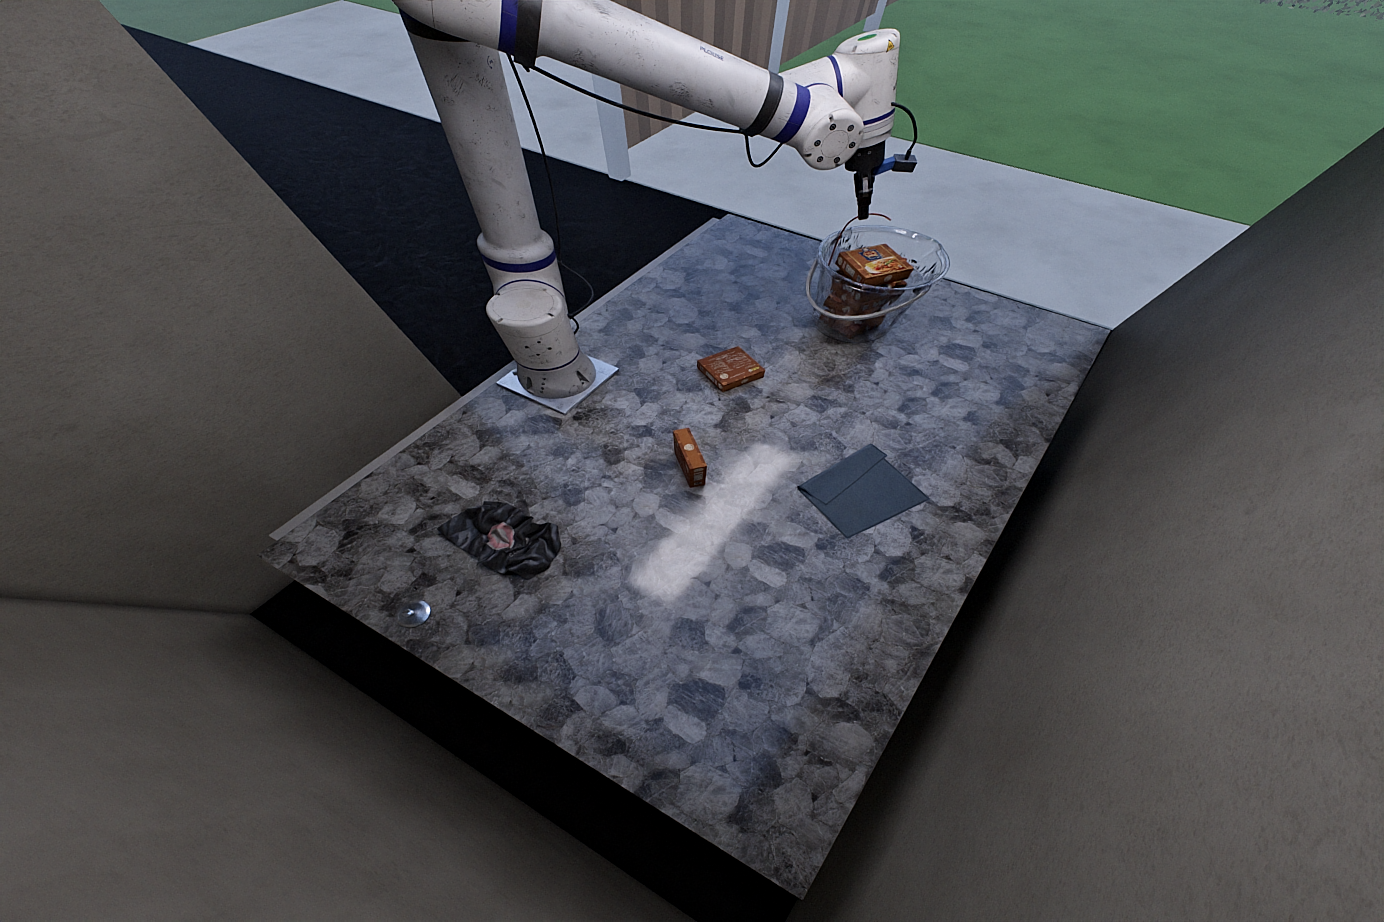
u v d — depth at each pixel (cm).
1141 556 104.6
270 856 76.7
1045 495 169.4
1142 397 157.8
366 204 285.5
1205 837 59.1
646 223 279.5
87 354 89.5
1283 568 74.8
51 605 109.6
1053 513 154.5
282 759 100.3
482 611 95.0
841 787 80.8
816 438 117.4
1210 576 85.4
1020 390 126.1
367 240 267.9
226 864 71.5
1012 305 143.0
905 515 107.0
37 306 80.9
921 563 101.3
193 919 61.9
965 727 115.8
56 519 102.1
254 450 126.6
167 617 131.4
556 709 86.3
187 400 107.1
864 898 104.2
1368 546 66.4
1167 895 58.3
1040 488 177.5
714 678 89.3
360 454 155.2
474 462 112.6
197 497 122.7
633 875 129.2
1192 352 149.9
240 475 128.0
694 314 139.2
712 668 90.2
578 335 134.2
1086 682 93.0
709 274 148.4
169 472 113.7
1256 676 67.1
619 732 84.6
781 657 91.3
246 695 115.6
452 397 171.4
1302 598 69.1
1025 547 154.7
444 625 93.5
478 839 109.0
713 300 142.3
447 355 224.6
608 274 255.8
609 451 114.6
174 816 74.6
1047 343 135.0
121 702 92.0
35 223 75.3
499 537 100.2
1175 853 60.6
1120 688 85.2
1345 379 90.4
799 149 77.9
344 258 259.7
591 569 99.7
